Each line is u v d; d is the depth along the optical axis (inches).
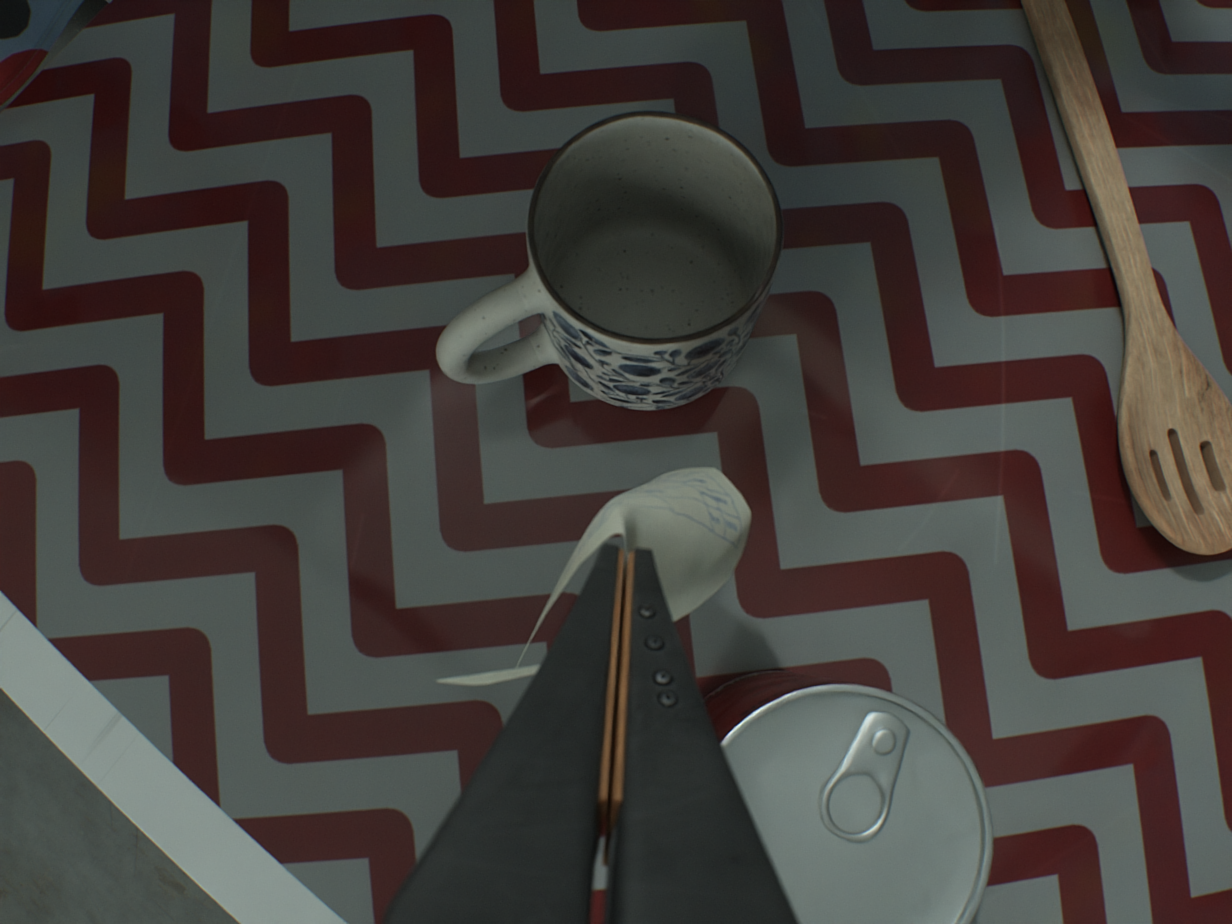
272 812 13.98
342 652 14.46
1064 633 14.62
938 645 14.58
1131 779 14.19
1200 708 14.41
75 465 14.96
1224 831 14.04
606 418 15.20
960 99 16.38
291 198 15.87
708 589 10.15
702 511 9.73
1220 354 15.54
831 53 16.51
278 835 13.92
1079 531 14.94
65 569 14.63
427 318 15.48
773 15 16.65
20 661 14.46
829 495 15.00
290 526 14.81
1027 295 15.69
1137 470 14.46
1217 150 16.30
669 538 8.88
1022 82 16.47
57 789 47.90
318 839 13.92
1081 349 15.52
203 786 14.04
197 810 14.08
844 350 15.46
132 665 14.37
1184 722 14.37
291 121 16.15
